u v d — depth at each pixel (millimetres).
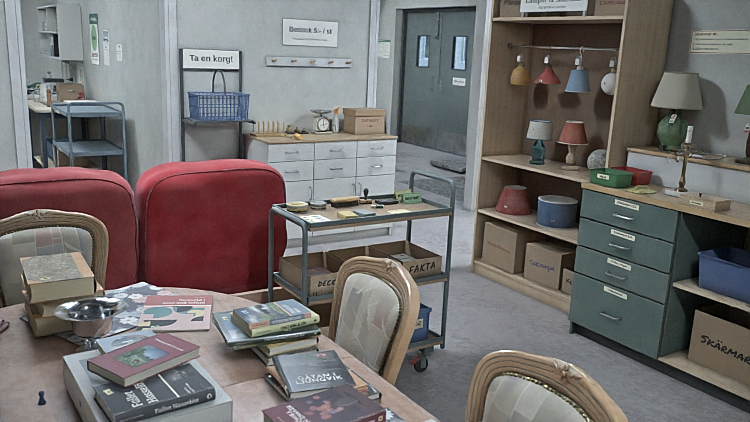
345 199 3305
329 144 5450
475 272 5092
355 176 5649
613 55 4358
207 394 1435
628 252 3642
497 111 4882
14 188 2839
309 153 5371
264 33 5459
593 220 3835
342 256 3433
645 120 4086
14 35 4531
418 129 11510
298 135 5318
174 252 3262
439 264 3379
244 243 3443
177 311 2098
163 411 1383
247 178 3363
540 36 4849
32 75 9810
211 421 1437
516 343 3890
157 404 1375
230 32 5310
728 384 3298
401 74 11685
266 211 3456
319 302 3012
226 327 1840
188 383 1459
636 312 3635
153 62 5482
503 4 4640
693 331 3507
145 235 3190
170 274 3281
